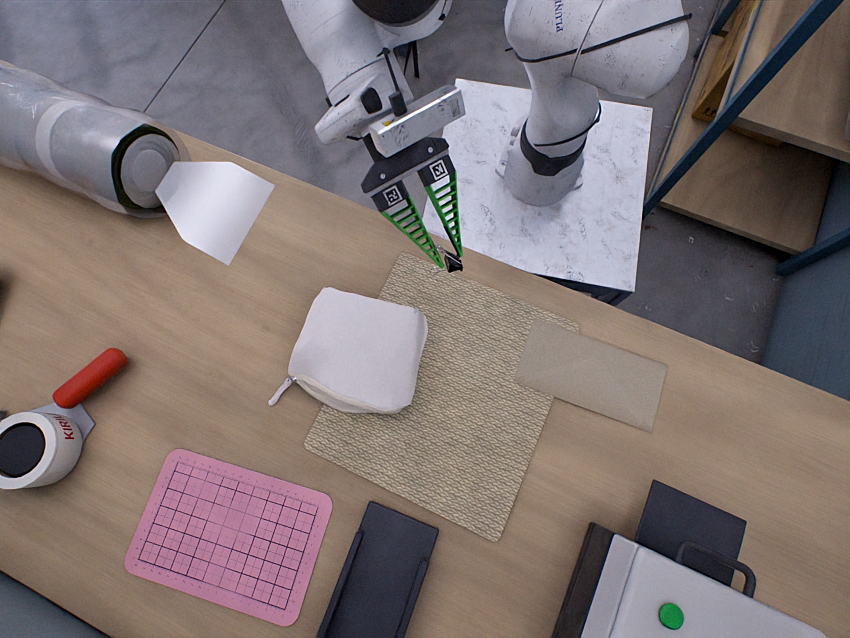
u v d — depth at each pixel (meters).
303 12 0.435
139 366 0.699
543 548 0.613
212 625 0.600
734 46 1.529
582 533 0.616
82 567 0.624
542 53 0.607
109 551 0.628
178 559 0.621
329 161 1.834
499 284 0.716
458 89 0.394
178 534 0.629
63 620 0.597
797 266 1.562
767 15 1.279
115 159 0.652
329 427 0.661
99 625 0.604
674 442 0.644
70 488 0.653
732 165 1.638
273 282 0.729
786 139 1.193
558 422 0.656
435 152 0.520
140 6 2.090
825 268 1.446
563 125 0.703
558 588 0.599
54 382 0.696
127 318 0.720
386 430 0.657
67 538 0.635
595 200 0.907
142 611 0.607
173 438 0.667
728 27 1.805
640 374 0.669
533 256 0.879
